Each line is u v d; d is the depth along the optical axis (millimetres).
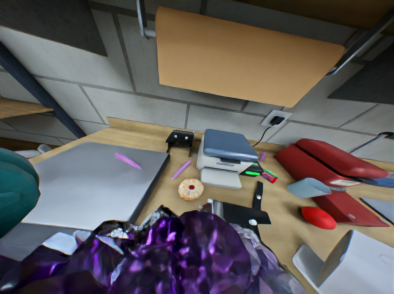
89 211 170
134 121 473
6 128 631
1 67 356
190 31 180
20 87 408
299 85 226
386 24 174
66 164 240
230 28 178
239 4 214
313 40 186
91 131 578
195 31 180
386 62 234
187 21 175
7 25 150
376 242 135
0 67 356
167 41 192
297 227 239
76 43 228
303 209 258
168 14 173
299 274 174
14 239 137
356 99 265
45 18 180
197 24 176
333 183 303
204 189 287
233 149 275
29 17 165
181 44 193
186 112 428
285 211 269
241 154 266
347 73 283
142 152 320
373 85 244
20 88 411
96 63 320
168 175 309
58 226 151
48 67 341
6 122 586
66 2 198
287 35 184
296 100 250
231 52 195
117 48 287
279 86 231
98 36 264
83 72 343
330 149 324
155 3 223
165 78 239
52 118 527
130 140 436
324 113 376
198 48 195
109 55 301
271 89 237
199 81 238
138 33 261
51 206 168
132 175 243
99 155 281
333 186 314
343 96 292
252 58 199
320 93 327
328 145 356
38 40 289
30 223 152
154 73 327
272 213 259
